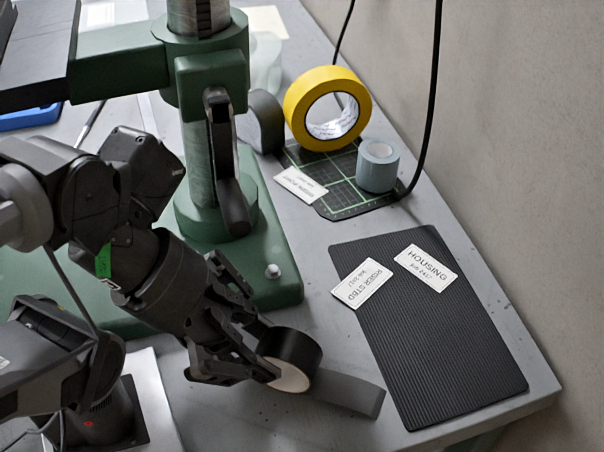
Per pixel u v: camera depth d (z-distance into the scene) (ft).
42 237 1.032
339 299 2.032
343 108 2.879
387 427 1.670
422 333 1.914
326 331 1.931
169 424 1.622
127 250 1.323
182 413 1.687
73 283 1.900
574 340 1.715
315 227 2.291
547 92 1.640
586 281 1.617
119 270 1.327
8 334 1.202
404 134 2.785
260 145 2.557
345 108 2.642
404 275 2.102
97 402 1.320
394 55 2.699
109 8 3.904
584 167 1.541
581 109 1.500
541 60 1.630
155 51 1.525
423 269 2.121
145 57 1.528
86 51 1.493
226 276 1.721
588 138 1.497
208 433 1.642
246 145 2.483
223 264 1.704
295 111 2.415
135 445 1.555
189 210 2.015
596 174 1.493
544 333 1.888
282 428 1.664
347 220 2.323
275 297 1.925
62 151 1.100
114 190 1.220
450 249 2.218
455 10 2.056
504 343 1.880
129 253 1.327
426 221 2.330
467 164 2.238
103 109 2.895
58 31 1.441
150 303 1.365
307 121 2.825
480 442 2.079
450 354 1.851
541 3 1.554
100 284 1.903
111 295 1.447
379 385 1.780
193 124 1.766
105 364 1.303
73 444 1.512
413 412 1.695
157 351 1.850
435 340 1.893
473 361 1.829
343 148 2.655
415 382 1.774
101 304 1.841
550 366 1.872
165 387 1.752
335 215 2.329
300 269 2.130
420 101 2.536
